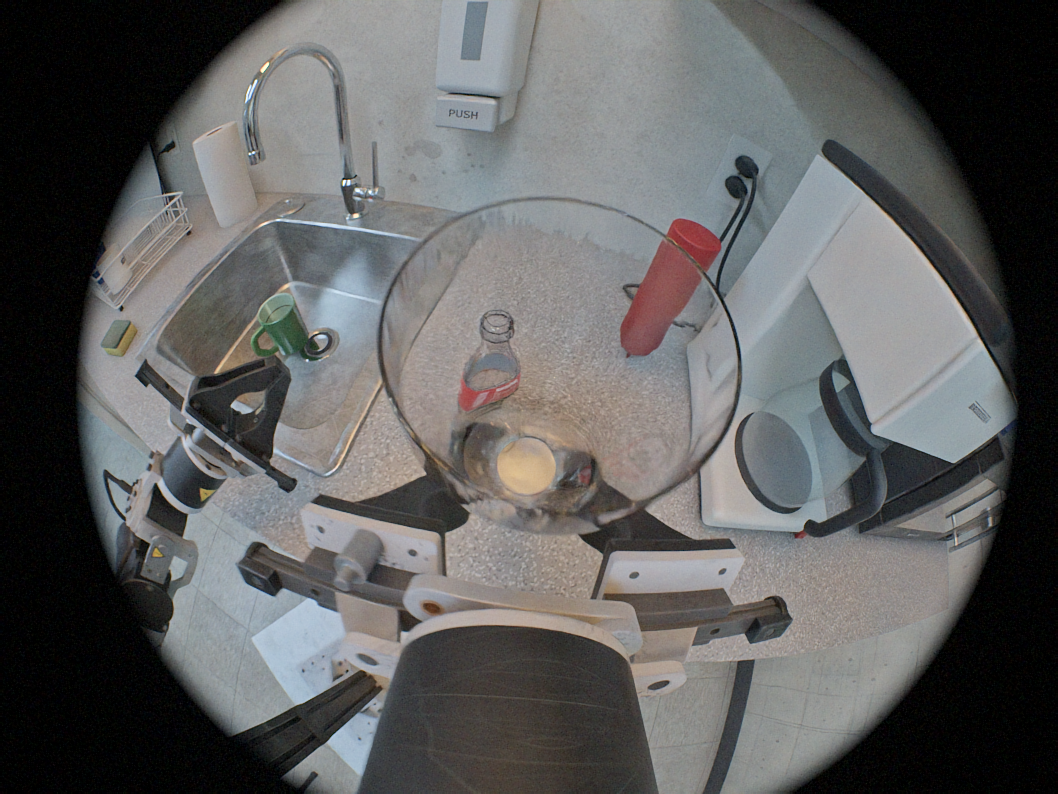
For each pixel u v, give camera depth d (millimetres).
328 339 591
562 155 476
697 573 85
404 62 357
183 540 156
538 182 526
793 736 503
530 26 284
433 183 556
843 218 194
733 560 84
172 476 147
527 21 268
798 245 255
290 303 534
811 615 299
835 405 238
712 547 89
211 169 372
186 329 398
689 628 78
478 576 289
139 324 329
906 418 135
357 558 68
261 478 286
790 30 199
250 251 509
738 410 394
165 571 131
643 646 73
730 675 935
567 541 322
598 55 328
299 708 228
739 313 356
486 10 235
